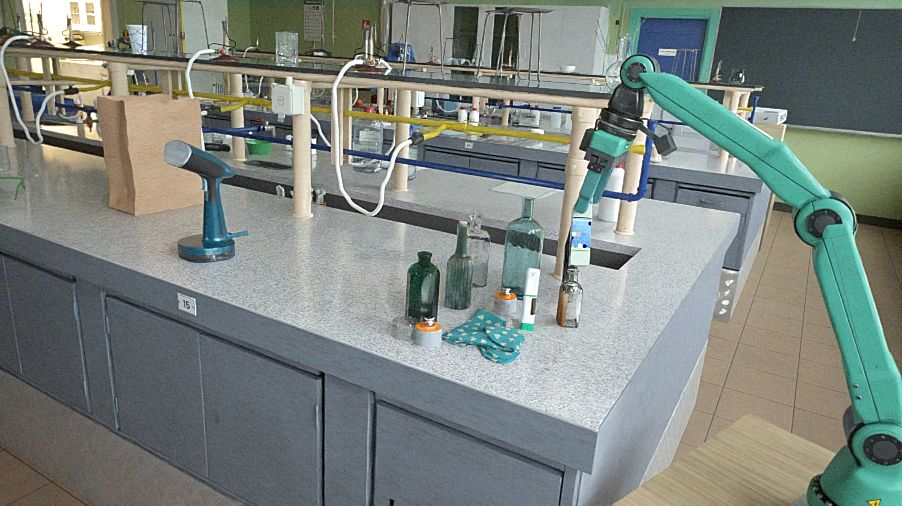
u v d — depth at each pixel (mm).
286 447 1396
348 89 2235
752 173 3579
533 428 1015
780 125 5010
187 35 6375
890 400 871
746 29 6651
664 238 2074
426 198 2436
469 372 1108
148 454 1714
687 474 1161
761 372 3110
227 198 2239
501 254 1793
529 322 1291
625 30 7300
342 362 1207
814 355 3340
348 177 2745
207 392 1504
